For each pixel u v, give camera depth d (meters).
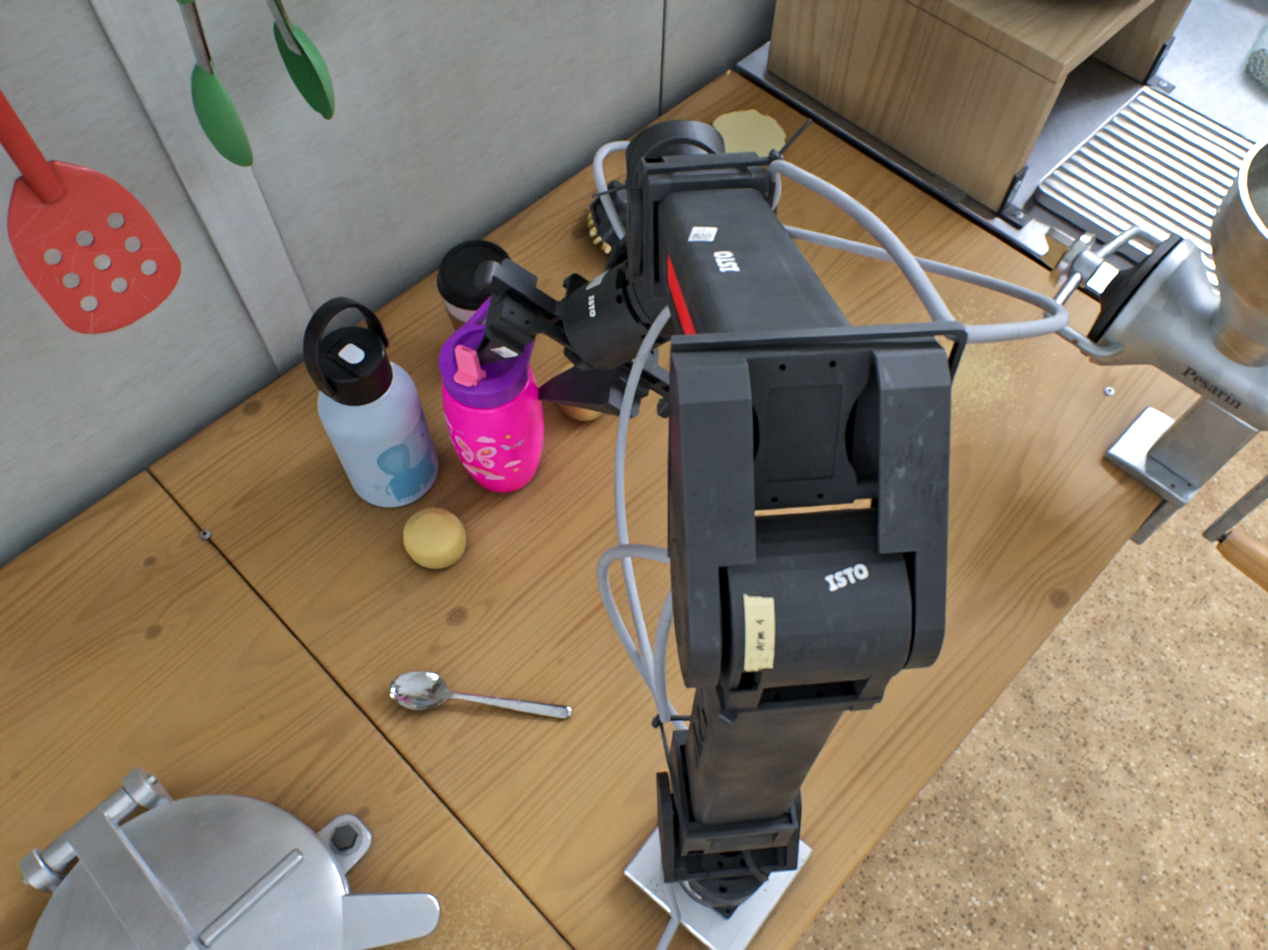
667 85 1.027
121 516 0.783
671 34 0.977
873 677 0.330
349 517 0.786
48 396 0.710
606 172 0.984
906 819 1.530
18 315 0.652
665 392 0.694
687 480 0.299
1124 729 1.606
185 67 0.623
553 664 0.728
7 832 0.663
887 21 0.914
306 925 0.594
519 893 0.650
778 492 0.329
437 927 0.638
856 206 0.387
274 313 0.817
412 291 0.903
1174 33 1.108
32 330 0.667
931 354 0.299
